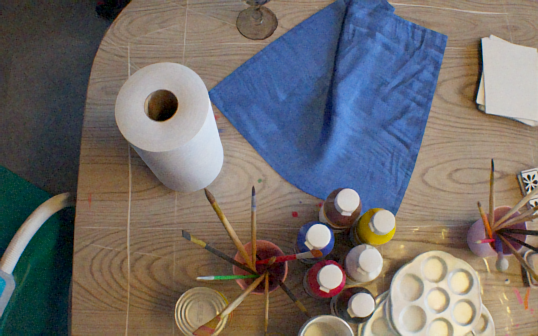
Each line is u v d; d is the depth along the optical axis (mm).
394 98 898
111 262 815
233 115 885
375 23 927
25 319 951
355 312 643
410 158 868
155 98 666
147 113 658
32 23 1782
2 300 745
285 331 790
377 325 782
